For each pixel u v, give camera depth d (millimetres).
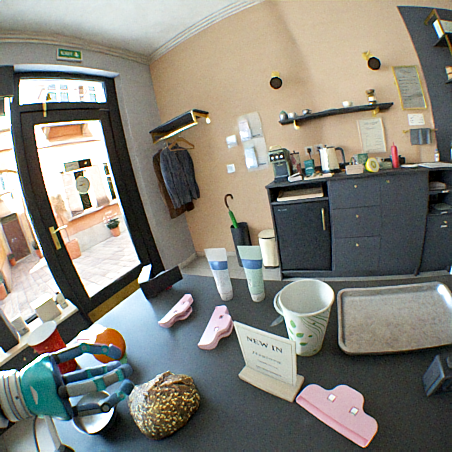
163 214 2344
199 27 1586
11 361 650
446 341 144
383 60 1022
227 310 408
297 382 213
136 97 1952
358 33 1011
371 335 243
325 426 147
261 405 203
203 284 559
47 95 1036
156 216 2244
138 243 2144
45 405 99
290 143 1752
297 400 190
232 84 1762
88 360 318
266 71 1564
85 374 188
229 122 1945
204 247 2741
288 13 1193
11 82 747
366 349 210
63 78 1241
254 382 232
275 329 336
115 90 1800
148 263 2248
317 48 1258
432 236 1017
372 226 1247
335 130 1509
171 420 180
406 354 183
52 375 122
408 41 798
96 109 1647
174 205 2074
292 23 1233
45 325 293
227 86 1793
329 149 1393
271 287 468
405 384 145
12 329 781
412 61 874
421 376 140
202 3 1229
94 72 1472
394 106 1153
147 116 2122
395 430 99
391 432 100
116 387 255
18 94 884
